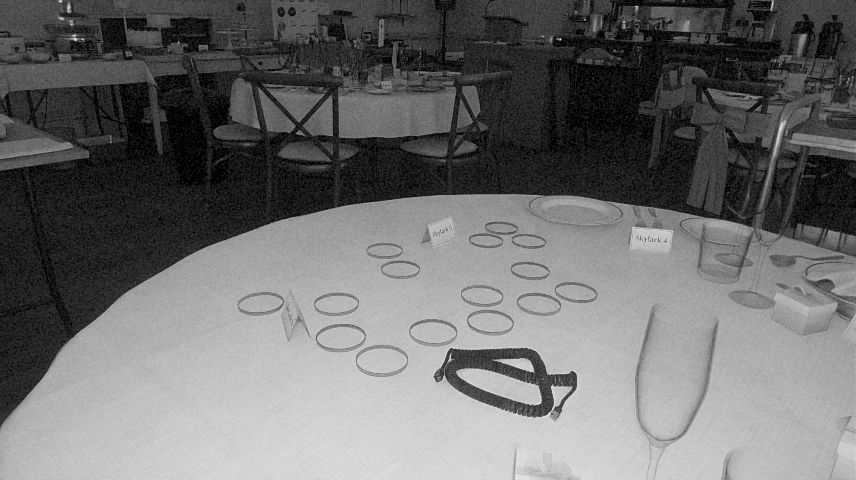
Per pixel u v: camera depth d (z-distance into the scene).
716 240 1.182
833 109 3.006
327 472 0.587
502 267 1.064
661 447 0.635
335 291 0.955
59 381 0.711
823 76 5.022
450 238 1.176
